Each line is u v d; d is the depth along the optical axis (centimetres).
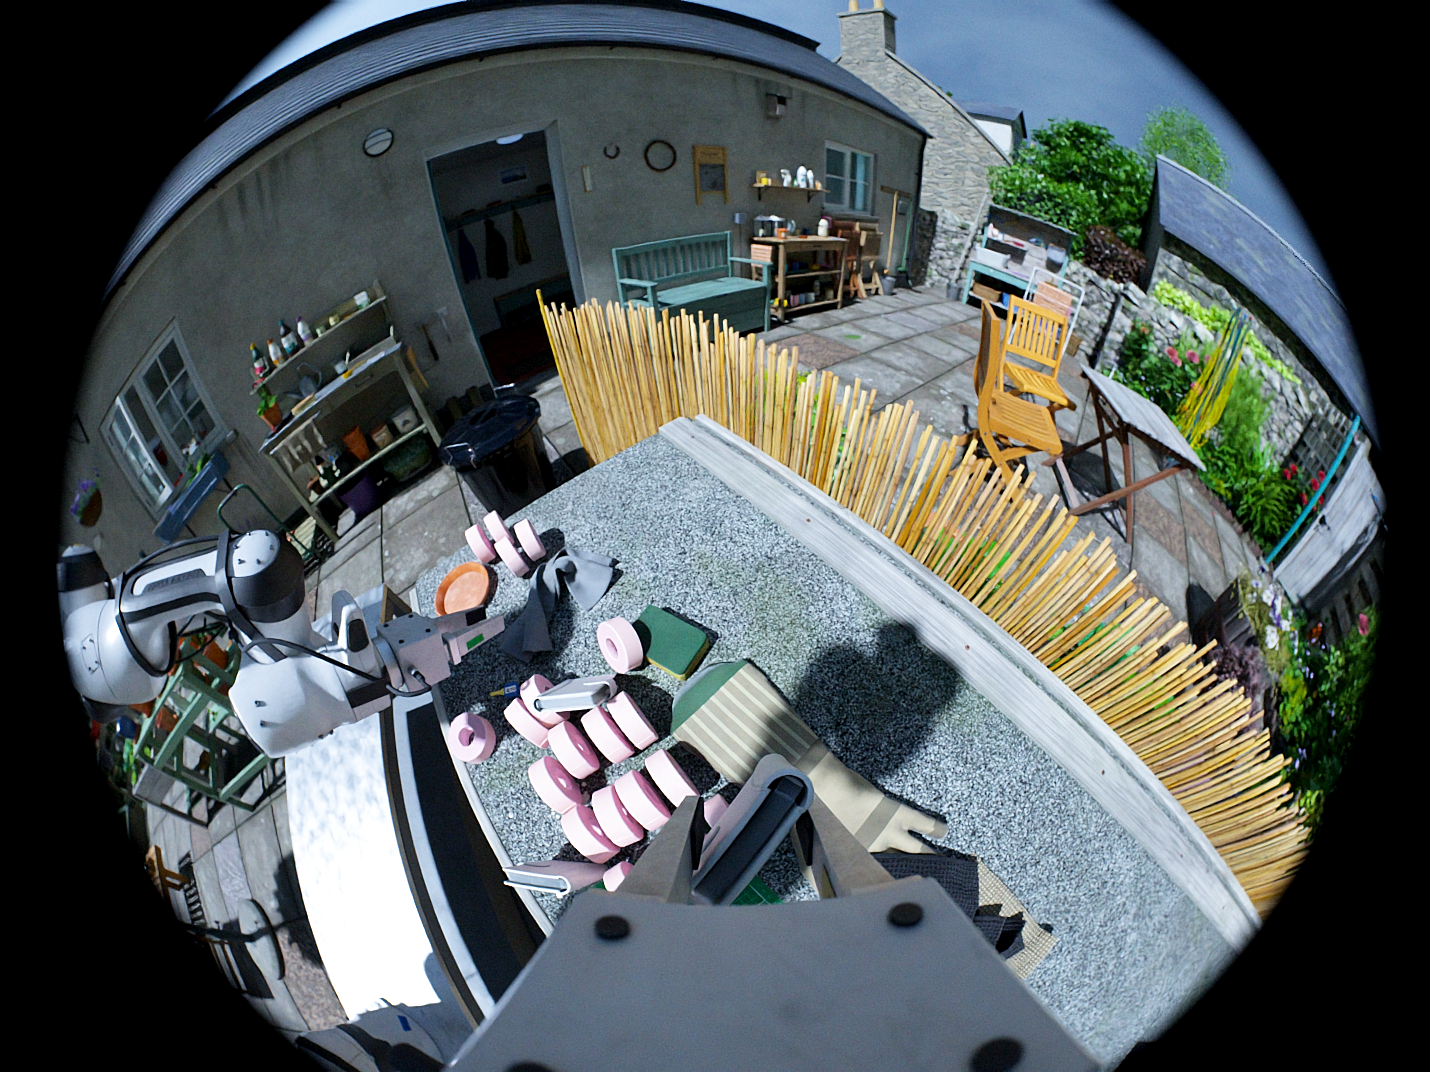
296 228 64.7
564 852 32.0
